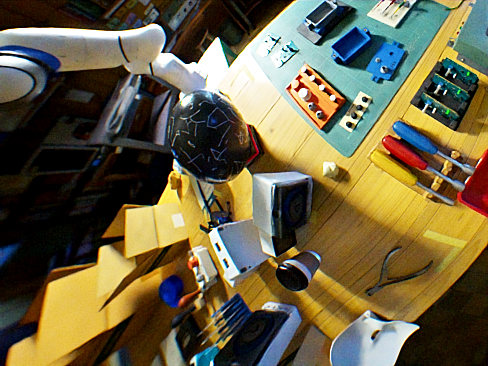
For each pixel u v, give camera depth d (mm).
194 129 119
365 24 487
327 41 457
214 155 134
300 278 81
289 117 345
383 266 163
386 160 268
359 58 428
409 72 407
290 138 319
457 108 351
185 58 1081
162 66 209
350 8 511
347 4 522
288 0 1943
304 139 321
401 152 276
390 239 212
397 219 239
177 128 94
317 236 201
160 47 183
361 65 417
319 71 408
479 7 453
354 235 214
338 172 288
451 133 332
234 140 186
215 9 1383
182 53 1028
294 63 420
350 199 259
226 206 177
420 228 226
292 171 279
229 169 155
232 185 222
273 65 416
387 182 281
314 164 293
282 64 416
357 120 346
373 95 377
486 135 325
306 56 431
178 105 116
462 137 326
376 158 270
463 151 310
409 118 352
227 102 219
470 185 268
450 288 406
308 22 450
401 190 273
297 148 308
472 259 166
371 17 500
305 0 558
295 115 348
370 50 440
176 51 722
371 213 245
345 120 345
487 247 612
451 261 170
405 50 439
